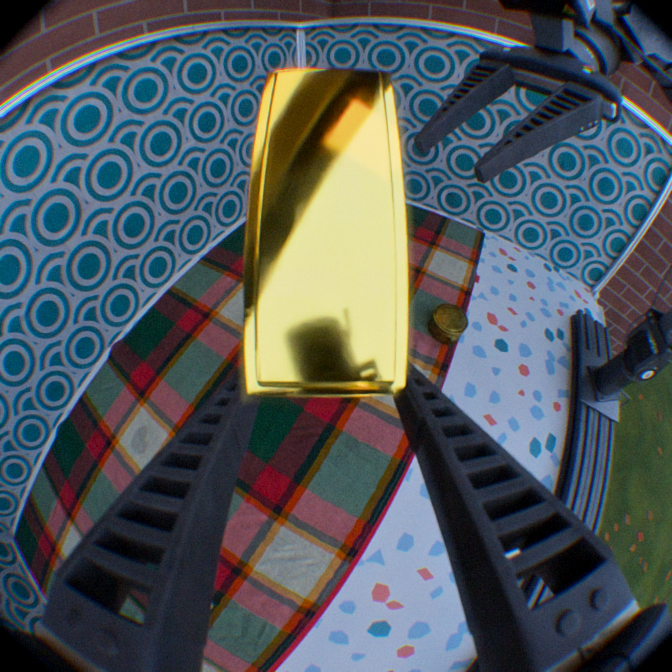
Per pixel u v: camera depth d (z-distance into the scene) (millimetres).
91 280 367
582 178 396
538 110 81
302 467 361
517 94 344
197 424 63
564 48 53
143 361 445
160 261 514
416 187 702
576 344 458
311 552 293
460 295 540
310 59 483
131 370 427
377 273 72
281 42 400
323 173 69
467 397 420
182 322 497
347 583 268
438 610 233
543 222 555
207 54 294
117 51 141
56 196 226
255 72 421
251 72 413
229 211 637
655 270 493
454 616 223
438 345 465
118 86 203
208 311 512
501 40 245
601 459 298
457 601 238
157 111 307
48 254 257
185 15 193
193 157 449
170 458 52
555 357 459
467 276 572
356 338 73
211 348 465
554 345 475
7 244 170
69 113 159
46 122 131
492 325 501
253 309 74
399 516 322
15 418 240
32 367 278
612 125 241
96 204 309
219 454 55
